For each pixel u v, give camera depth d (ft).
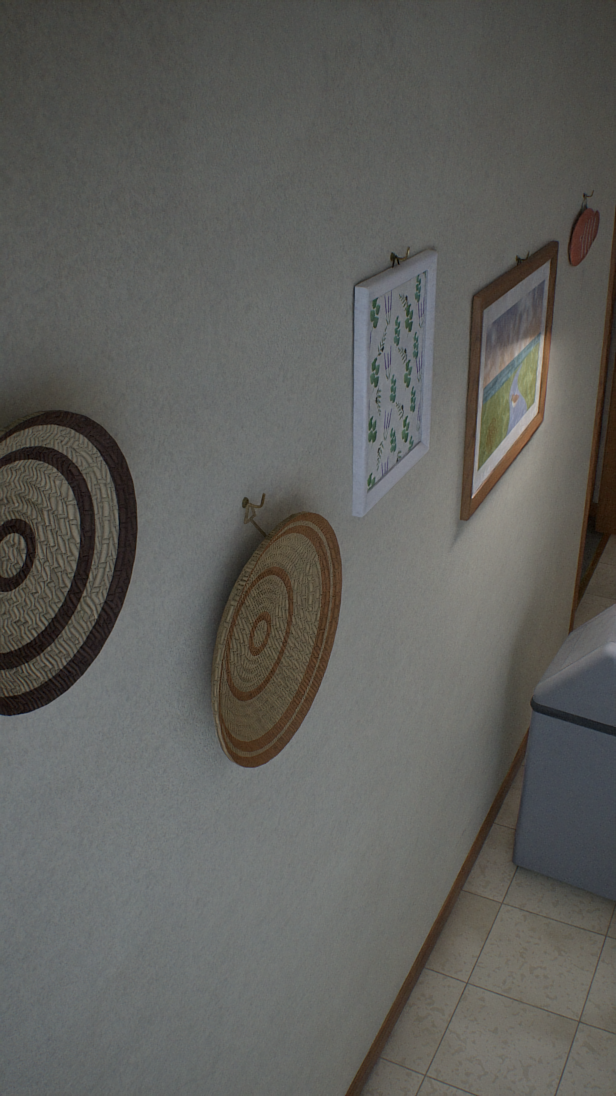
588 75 7.538
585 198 8.203
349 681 5.034
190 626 3.430
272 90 3.215
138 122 2.612
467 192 5.275
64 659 2.606
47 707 2.762
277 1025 5.101
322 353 3.982
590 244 8.409
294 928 5.028
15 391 2.400
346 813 5.425
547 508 9.101
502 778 9.821
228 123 3.017
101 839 3.150
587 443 10.564
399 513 5.236
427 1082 7.107
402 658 5.800
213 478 3.379
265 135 3.235
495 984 7.919
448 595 6.466
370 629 5.173
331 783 5.095
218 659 3.350
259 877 4.450
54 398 2.541
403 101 4.239
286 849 4.692
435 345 5.255
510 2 5.376
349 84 3.726
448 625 6.618
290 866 4.789
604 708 7.840
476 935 8.410
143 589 3.110
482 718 8.276
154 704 3.305
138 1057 3.673
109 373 2.734
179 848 3.668
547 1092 6.966
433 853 7.650
